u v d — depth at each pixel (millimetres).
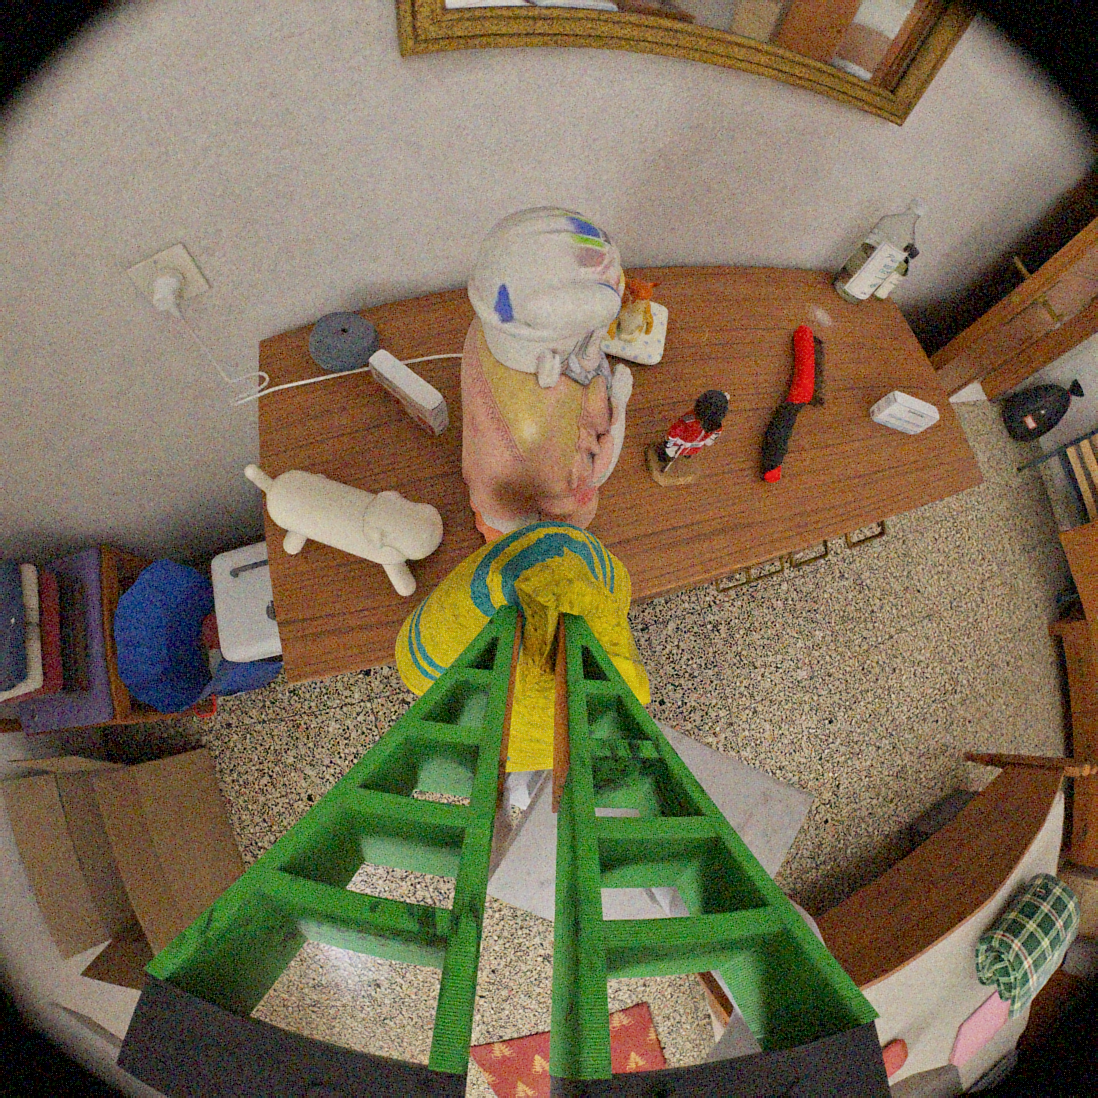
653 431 527
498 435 254
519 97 312
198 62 166
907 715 1282
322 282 481
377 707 1171
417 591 463
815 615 1335
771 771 1211
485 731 66
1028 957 443
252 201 332
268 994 897
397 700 1181
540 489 278
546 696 100
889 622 1354
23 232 197
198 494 850
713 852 51
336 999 928
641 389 540
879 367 602
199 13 123
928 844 926
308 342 521
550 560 104
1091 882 861
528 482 273
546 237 166
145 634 835
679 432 435
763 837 539
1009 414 1634
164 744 1069
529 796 865
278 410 496
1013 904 635
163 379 510
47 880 527
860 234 561
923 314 839
